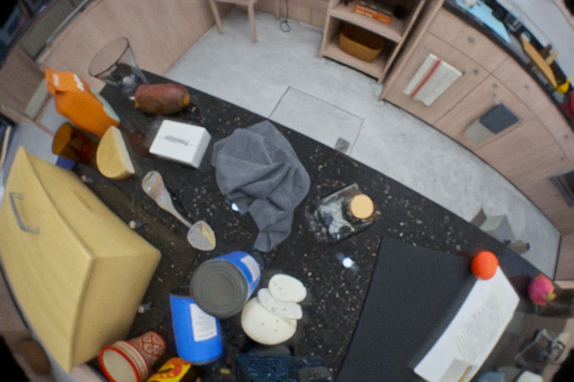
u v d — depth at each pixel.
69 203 0.229
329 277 0.323
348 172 0.370
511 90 0.732
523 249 0.716
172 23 1.269
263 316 0.256
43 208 0.170
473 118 1.082
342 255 0.332
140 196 0.352
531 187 1.131
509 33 0.605
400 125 1.418
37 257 0.152
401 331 0.291
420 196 0.360
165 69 1.489
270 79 1.501
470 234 0.340
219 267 0.224
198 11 1.416
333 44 1.511
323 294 0.315
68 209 0.213
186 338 0.227
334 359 0.284
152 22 1.104
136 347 0.210
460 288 0.308
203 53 1.586
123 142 0.379
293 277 0.322
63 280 0.149
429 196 1.280
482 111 0.990
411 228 0.344
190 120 0.394
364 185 0.364
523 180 1.153
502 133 1.002
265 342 0.254
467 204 1.269
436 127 1.368
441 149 1.377
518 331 0.267
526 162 1.009
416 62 1.009
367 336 0.291
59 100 0.234
